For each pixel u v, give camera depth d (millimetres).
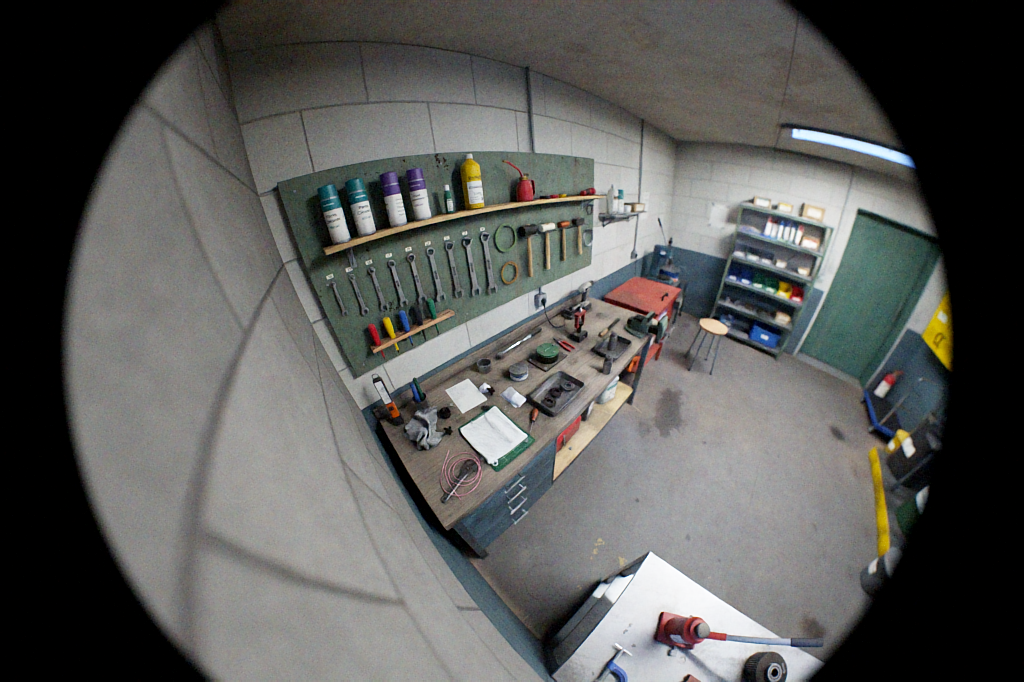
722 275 2843
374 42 522
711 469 1562
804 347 2351
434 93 759
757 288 2325
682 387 2311
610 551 1269
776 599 721
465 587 556
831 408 1628
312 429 304
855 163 982
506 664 275
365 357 1021
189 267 126
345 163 696
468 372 1460
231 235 247
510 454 995
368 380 1107
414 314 1070
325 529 173
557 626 962
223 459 99
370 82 600
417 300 1094
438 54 675
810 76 388
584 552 1292
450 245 1068
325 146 624
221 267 193
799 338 2260
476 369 1476
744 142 1771
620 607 526
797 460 1373
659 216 2750
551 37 641
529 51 754
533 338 1689
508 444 1024
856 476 1027
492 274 1302
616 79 1002
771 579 825
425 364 1305
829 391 1801
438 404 1268
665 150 2277
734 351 2650
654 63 753
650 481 1605
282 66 397
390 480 723
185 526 50
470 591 569
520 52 761
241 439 129
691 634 335
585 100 1257
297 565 106
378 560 230
